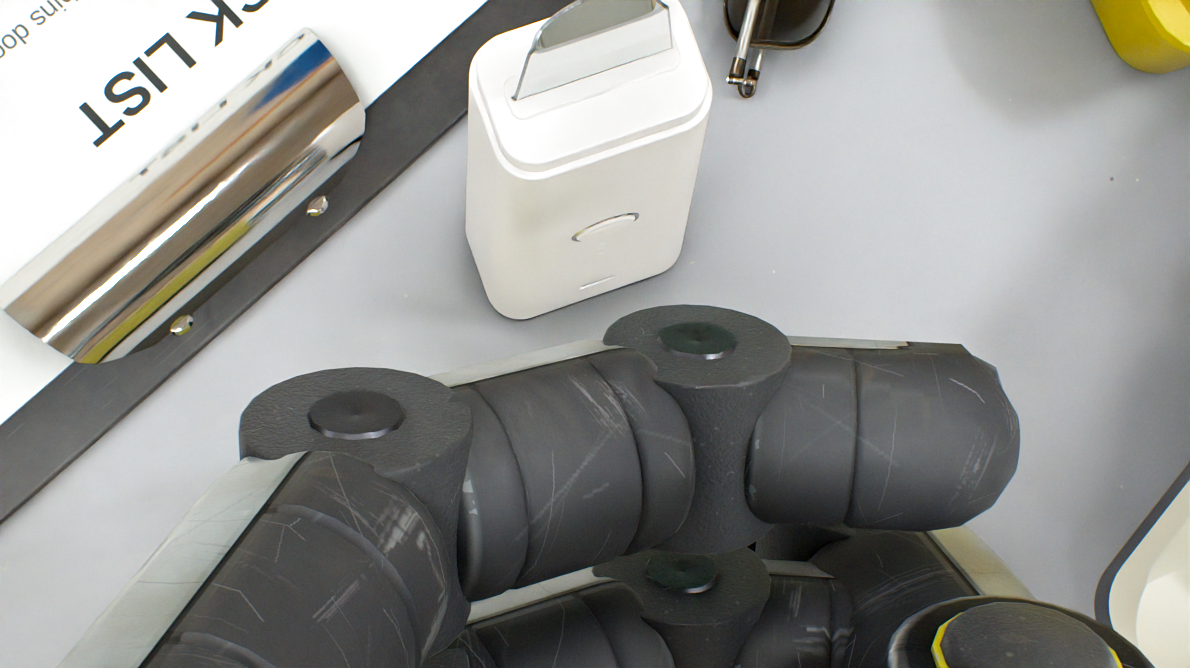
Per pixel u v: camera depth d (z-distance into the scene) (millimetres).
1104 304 449
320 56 440
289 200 436
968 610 197
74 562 433
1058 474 443
